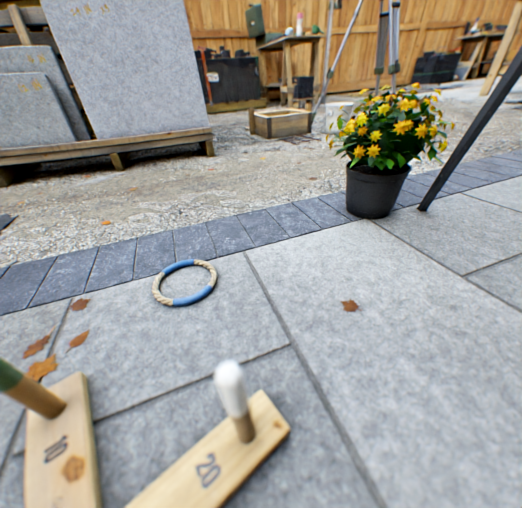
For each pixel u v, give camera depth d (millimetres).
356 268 538
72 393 330
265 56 4173
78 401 321
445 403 313
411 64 5207
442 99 2986
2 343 433
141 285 535
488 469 262
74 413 310
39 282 565
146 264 598
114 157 1254
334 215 745
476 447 277
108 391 350
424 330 400
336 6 2885
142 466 280
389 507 243
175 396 339
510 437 283
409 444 281
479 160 1073
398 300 455
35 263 630
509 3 5284
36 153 1150
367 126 546
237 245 642
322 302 463
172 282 537
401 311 434
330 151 1364
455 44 5353
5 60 1089
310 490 255
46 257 653
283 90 3493
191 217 796
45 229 785
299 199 858
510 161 1032
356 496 250
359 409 312
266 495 254
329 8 2906
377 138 533
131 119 1244
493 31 4934
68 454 276
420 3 4641
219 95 3331
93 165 1443
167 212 840
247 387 343
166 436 301
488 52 5577
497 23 5429
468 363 352
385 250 584
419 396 320
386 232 649
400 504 244
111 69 1151
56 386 340
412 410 308
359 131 543
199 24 3661
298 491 255
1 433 318
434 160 1111
